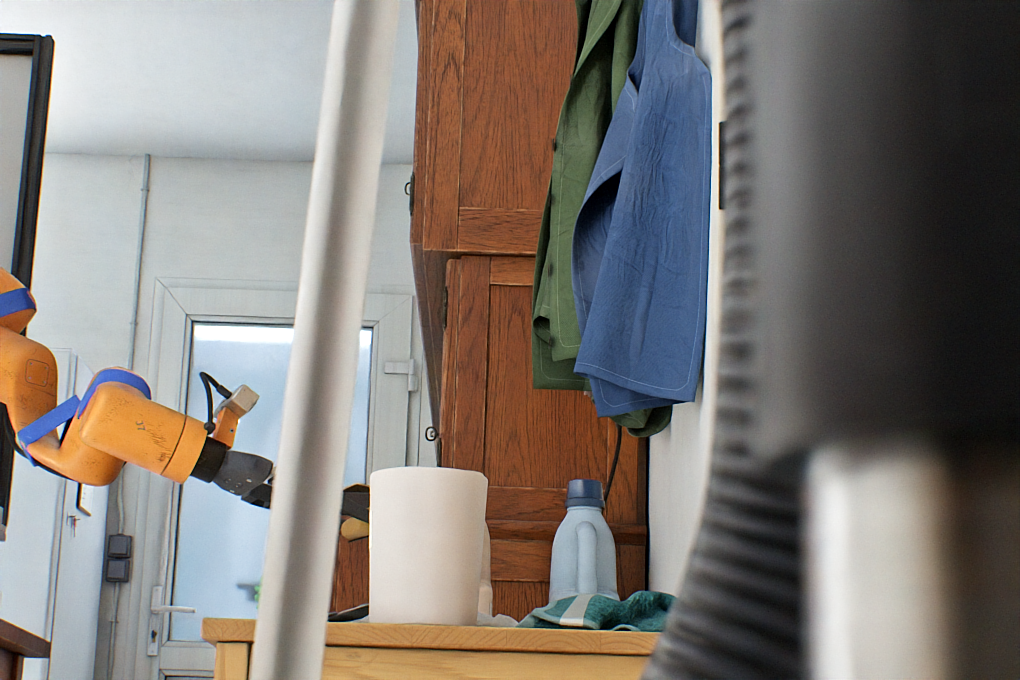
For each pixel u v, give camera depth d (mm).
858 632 150
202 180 6130
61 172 6130
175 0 4979
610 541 2712
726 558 366
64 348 5272
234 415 2191
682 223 2254
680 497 2436
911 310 148
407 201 6122
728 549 366
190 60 5368
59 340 5986
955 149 149
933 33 152
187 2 4989
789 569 362
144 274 6046
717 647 362
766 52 167
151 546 5797
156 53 5326
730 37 381
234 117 5790
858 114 155
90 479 2187
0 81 3398
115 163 6141
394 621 1952
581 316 2328
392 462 5877
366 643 1925
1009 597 143
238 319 5994
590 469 2936
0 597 3611
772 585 362
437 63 3082
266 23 5105
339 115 635
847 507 153
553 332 2533
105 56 5358
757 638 361
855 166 154
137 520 5839
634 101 2355
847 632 151
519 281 3006
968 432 147
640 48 2406
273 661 588
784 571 362
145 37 5220
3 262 3311
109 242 6072
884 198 151
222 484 2206
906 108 152
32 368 2268
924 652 145
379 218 6106
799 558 363
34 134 3348
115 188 6119
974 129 149
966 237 147
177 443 2141
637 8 2693
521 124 3062
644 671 375
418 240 3010
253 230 6089
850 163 154
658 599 2105
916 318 147
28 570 5100
